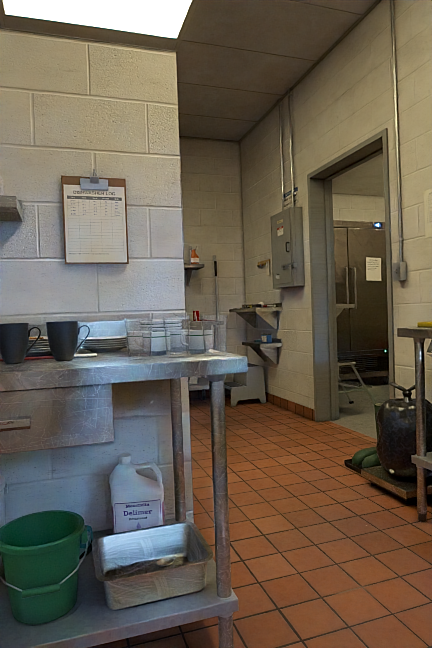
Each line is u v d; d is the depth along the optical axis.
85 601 1.240
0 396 1.036
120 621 1.153
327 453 3.103
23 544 1.282
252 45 3.449
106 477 1.717
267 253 4.831
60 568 1.159
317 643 1.321
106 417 1.110
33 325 1.596
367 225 5.546
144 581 1.209
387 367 5.741
